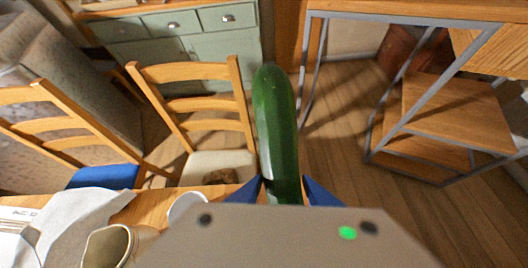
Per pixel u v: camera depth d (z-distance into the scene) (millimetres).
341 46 1882
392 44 1584
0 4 1370
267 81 179
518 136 1010
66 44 1135
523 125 992
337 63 1980
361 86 1717
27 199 506
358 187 1148
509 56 509
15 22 859
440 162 943
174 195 471
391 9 543
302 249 55
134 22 1230
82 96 1050
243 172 806
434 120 851
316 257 52
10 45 778
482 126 806
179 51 1414
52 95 563
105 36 1304
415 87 995
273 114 167
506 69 534
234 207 80
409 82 1024
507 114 1053
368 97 1620
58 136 976
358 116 1499
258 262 50
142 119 1736
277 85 176
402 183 1136
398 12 541
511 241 911
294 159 158
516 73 532
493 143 753
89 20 1228
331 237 60
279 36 1673
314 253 53
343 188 1153
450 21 507
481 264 870
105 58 1585
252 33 1311
